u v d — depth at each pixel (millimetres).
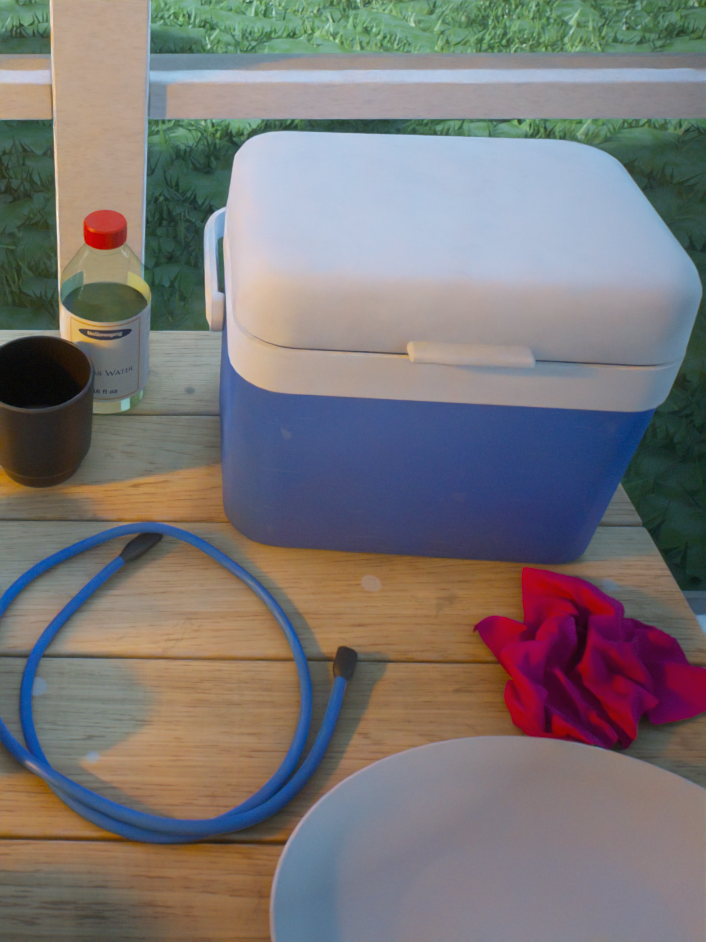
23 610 663
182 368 863
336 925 495
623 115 936
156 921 509
